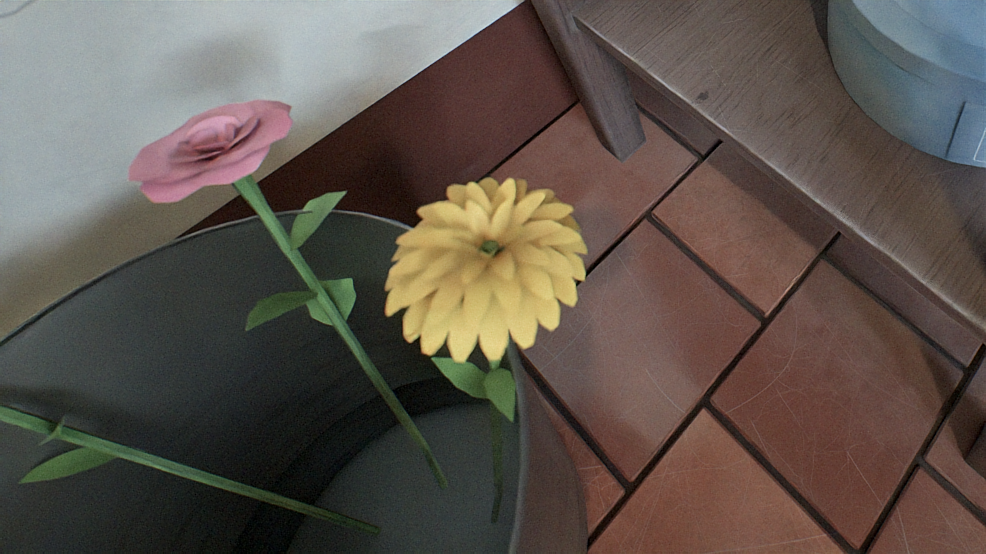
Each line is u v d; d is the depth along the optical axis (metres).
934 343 0.547
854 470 0.484
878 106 0.404
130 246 0.416
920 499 0.473
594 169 0.645
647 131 0.672
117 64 0.363
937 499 0.473
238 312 0.360
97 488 0.335
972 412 0.508
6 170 0.348
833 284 0.571
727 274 0.577
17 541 0.306
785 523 0.465
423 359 0.443
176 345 0.347
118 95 0.371
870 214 0.379
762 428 0.502
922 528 0.462
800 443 0.495
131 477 0.349
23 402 0.303
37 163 0.357
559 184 0.635
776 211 0.615
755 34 0.467
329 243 0.346
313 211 0.329
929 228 0.374
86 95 0.359
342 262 0.359
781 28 0.470
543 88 0.647
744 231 0.603
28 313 0.389
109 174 0.387
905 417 0.506
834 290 0.568
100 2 0.344
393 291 0.234
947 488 0.484
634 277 0.577
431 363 0.448
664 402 0.514
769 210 0.616
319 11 0.436
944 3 0.368
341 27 0.454
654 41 0.464
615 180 0.637
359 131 0.506
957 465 0.486
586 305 0.562
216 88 0.410
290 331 0.385
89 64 0.353
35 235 0.373
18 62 0.330
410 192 0.578
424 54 0.518
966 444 0.494
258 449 0.408
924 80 0.357
